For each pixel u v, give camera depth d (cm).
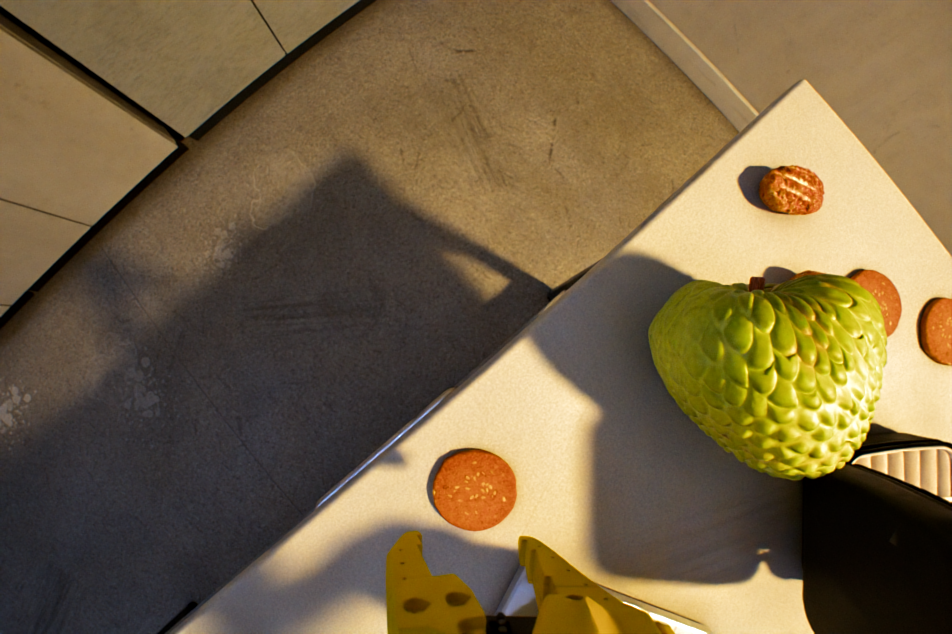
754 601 21.9
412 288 113.2
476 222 114.8
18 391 108.5
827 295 14.1
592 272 23.3
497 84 118.0
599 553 22.0
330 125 116.1
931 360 23.2
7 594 103.9
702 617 21.8
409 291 113.1
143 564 105.9
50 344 109.8
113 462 107.8
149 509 107.1
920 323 23.3
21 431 107.7
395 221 114.4
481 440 22.3
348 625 21.4
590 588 11.0
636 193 116.4
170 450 108.5
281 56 105.3
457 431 22.4
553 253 114.6
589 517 22.1
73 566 105.2
